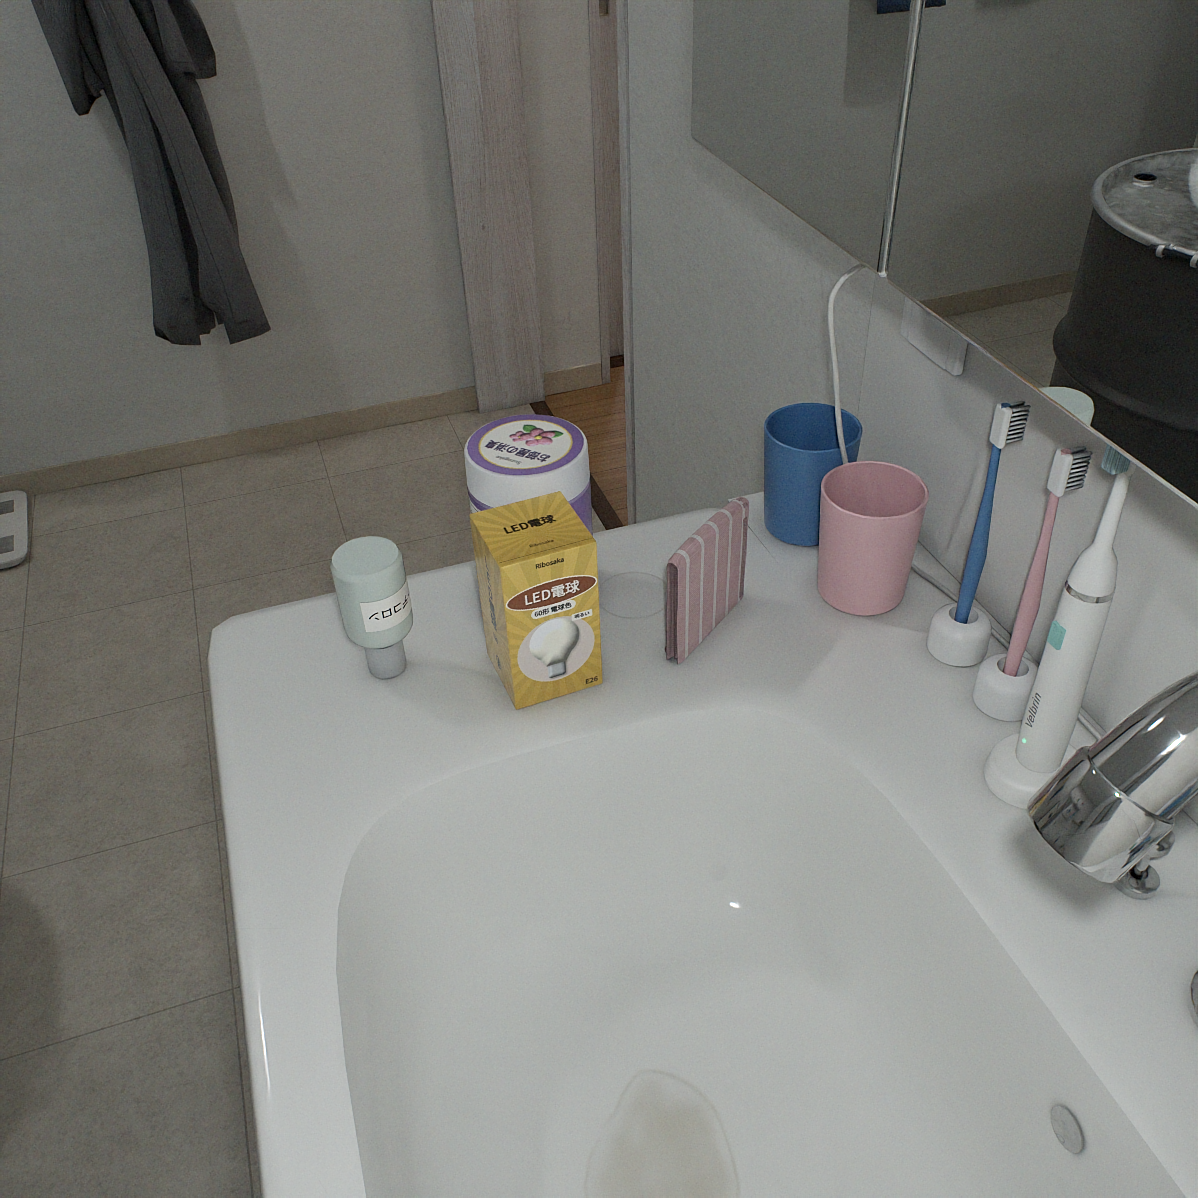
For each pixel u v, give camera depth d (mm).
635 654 780
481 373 2597
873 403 885
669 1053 730
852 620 800
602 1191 666
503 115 2274
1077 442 669
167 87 1944
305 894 633
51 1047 1439
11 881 1644
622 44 1243
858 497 813
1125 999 567
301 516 2350
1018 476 731
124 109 1960
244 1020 580
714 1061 725
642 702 744
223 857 1664
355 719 740
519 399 2670
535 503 718
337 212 2310
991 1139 632
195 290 2162
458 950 752
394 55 2172
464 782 710
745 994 758
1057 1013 565
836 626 796
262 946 608
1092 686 709
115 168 2131
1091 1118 550
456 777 706
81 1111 1372
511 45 2202
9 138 2048
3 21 1944
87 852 1680
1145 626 650
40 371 2305
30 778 1801
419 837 708
